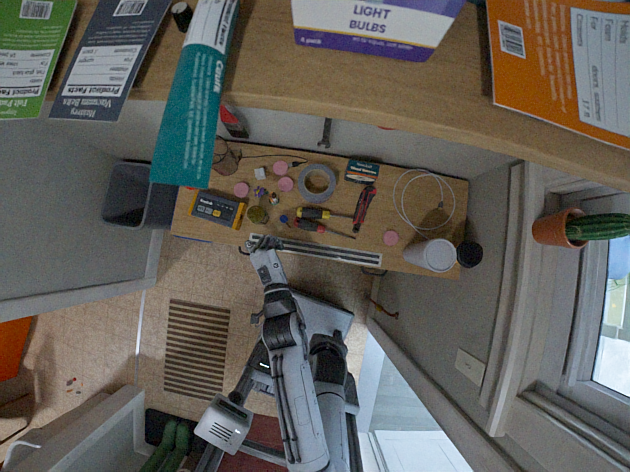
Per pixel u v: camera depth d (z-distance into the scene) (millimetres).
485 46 171
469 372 542
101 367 1497
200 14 138
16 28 165
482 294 567
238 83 167
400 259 656
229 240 659
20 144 595
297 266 1549
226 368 1505
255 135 654
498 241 541
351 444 612
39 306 726
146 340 1514
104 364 1499
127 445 1286
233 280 1543
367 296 1502
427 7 120
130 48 160
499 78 137
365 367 1503
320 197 618
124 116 606
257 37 170
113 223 1002
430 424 1478
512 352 400
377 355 1508
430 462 1171
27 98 160
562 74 138
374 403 1490
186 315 1523
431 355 740
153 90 169
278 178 670
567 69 138
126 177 1096
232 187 669
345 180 668
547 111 136
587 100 137
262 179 670
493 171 589
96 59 160
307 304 1364
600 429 270
